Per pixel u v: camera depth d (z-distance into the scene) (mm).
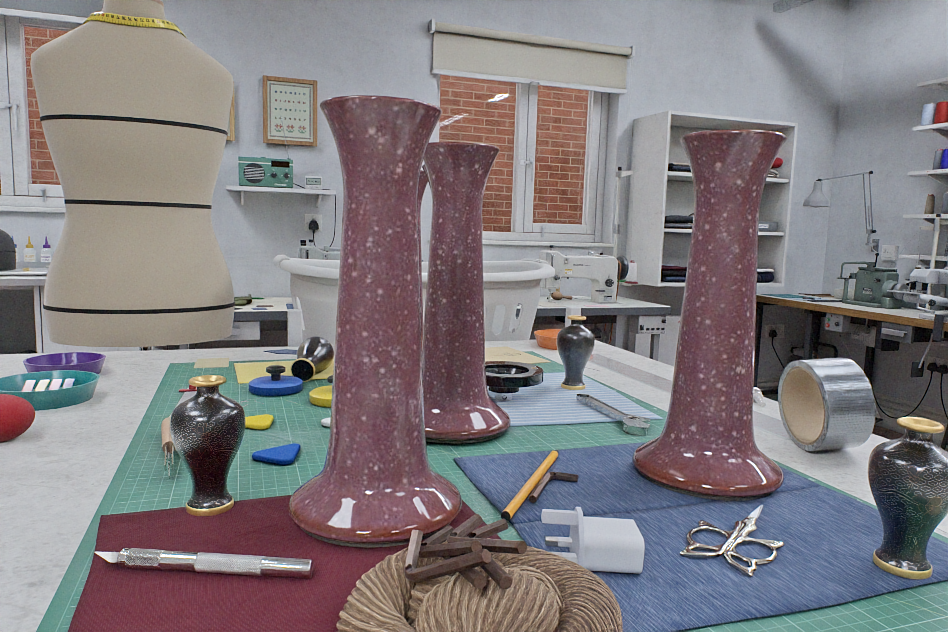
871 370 4199
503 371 895
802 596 413
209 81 1316
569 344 917
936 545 488
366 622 322
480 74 3635
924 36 3917
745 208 562
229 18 3230
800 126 4398
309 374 936
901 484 428
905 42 4029
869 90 4264
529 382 827
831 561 459
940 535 510
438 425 687
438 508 485
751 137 540
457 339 700
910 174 3741
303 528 470
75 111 1219
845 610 403
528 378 826
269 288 3448
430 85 3582
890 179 4133
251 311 2887
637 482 594
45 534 474
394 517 464
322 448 664
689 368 585
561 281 3980
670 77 4042
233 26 3240
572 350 917
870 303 3794
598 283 3624
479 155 677
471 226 696
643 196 3886
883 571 448
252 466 609
